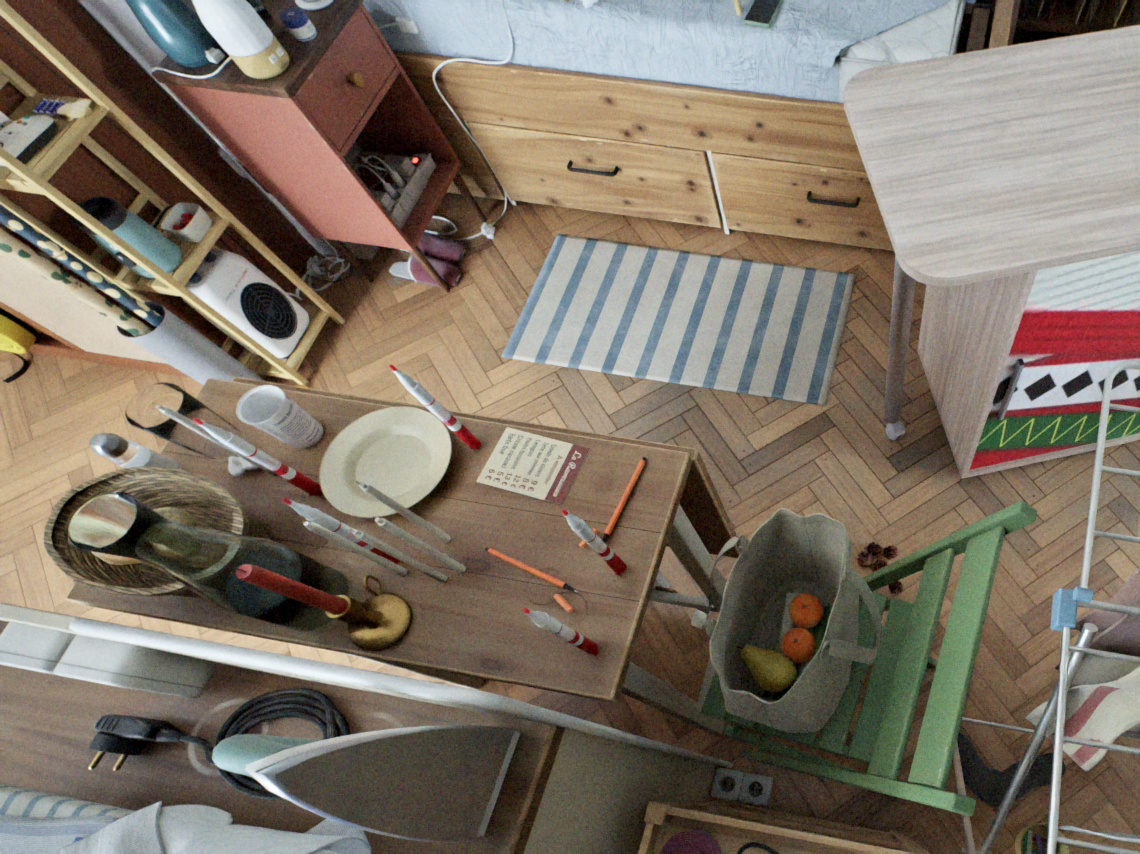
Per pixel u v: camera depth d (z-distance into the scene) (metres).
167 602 0.750
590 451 0.821
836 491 1.642
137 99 1.449
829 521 0.825
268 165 1.512
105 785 0.572
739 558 0.823
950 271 0.912
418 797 0.451
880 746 0.806
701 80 1.541
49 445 1.694
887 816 1.368
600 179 1.829
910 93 1.045
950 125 1.018
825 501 1.632
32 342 1.697
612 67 1.549
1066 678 0.520
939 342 1.526
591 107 1.625
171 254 1.424
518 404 1.737
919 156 0.993
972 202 0.959
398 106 1.667
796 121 1.565
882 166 0.986
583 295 1.864
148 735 0.558
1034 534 1.599
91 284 1.366
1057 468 1.665
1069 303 1.087
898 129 1.015
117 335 1.614
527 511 0.791
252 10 1.251
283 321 1.691
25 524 1.613
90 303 1.359
